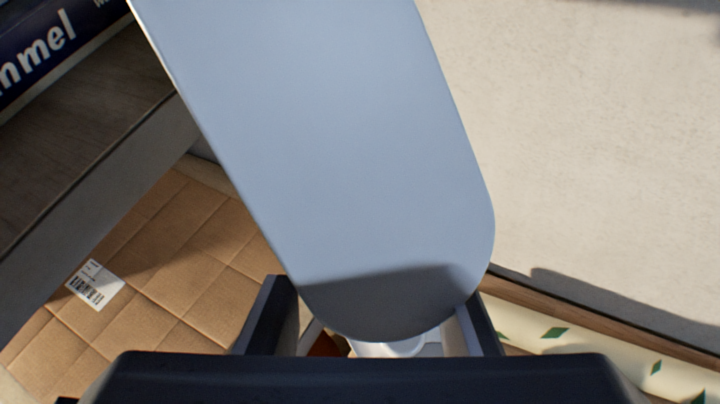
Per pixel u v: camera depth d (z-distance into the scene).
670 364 0.501
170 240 0.703
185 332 0.610
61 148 0.283
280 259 0.119
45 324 0.626
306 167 0.114
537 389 0.087
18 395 0.566
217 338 0.603
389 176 0.121
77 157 0.276
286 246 0.118
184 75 0.101
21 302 0.251
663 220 0.477
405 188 0.123
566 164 0.492
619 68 0.398
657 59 0.376
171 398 0.085
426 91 0.118
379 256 0.127
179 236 0.706
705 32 0.341
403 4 0.110
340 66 0.110
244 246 0.688
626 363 0.510
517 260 0.627
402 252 0.128
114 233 0.717
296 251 0.120
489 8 0.419
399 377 0.091
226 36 0.101
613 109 0.426
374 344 0.277
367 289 0.128
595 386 0.087
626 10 0.363
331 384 0.090
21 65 0.298
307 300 0.124
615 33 0.380
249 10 0.101
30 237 0.246
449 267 0.134
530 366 0.093
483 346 0.118
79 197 0.268
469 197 0.130
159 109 0.302
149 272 0.670
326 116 0.112
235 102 0.106
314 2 0.104
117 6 0.349
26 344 0.607
